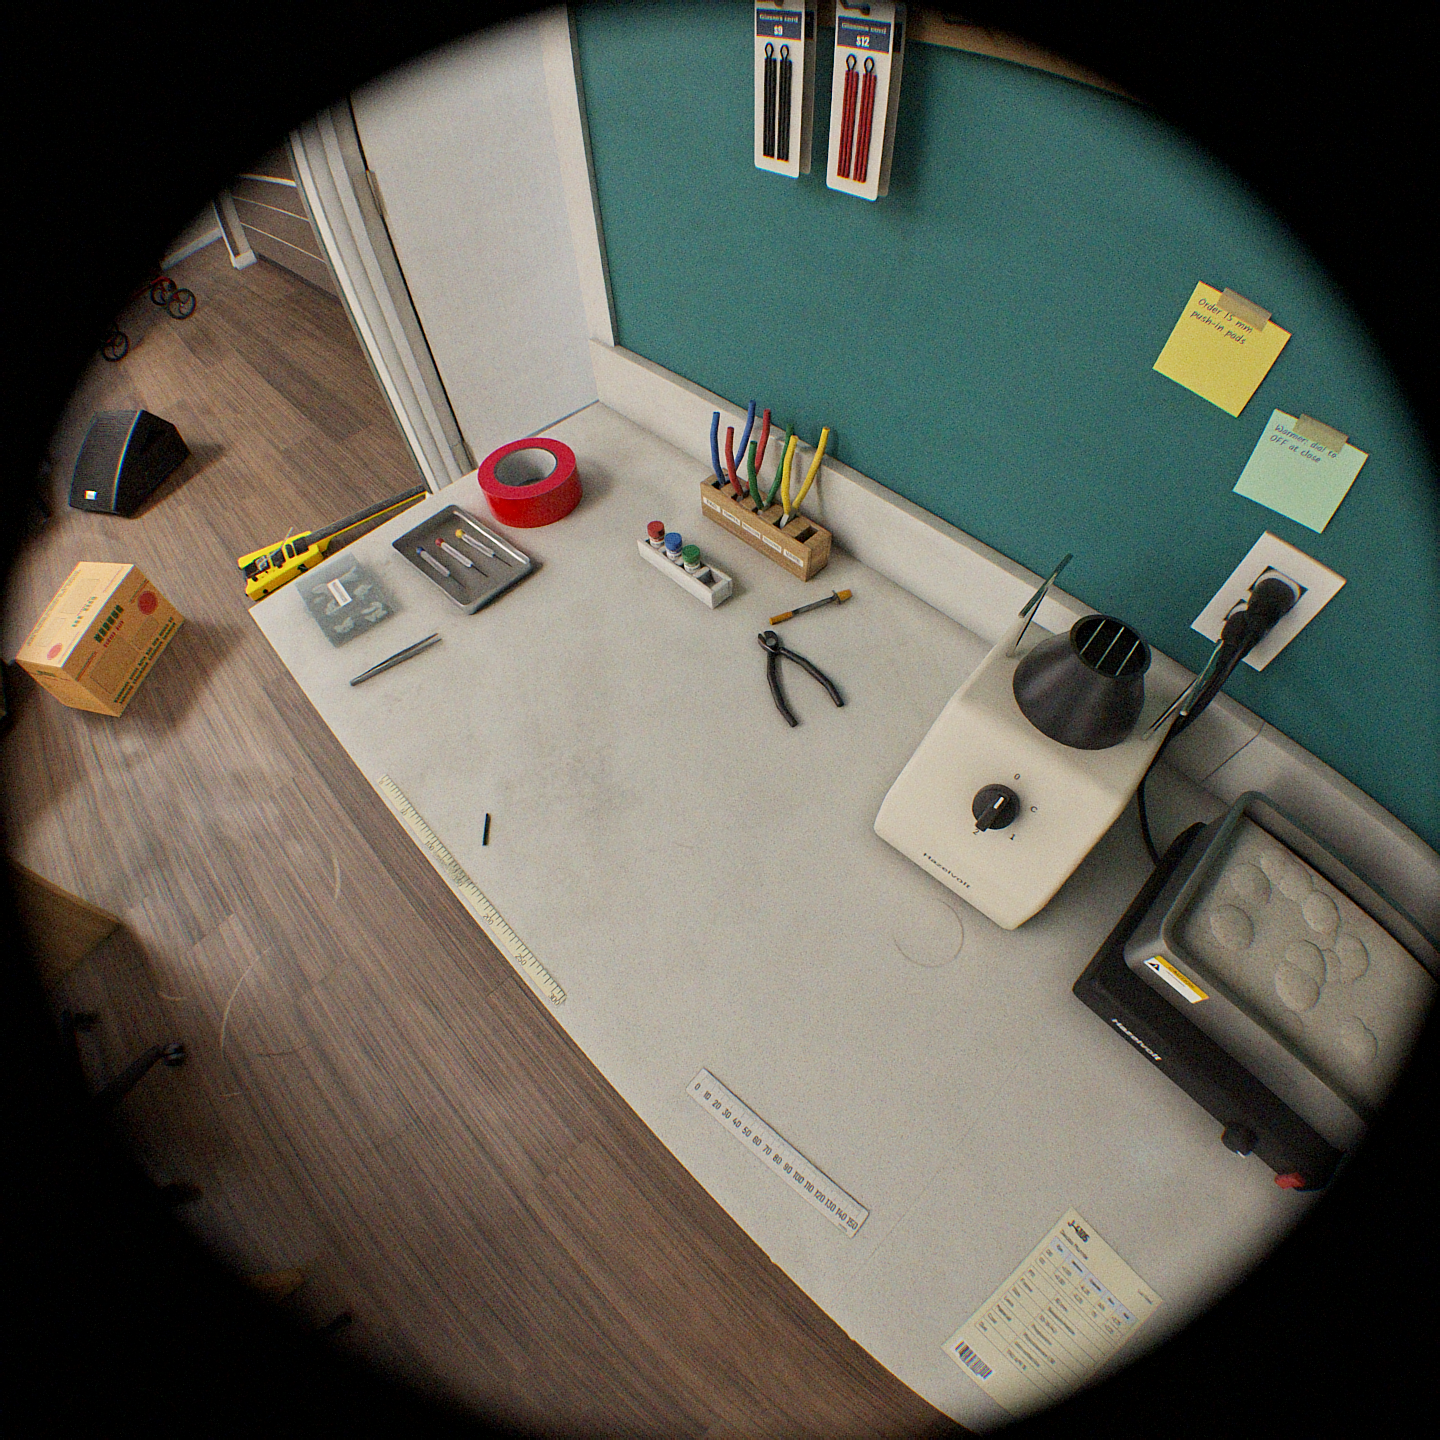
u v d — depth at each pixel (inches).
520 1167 47.60
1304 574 17.41
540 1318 41.99
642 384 34.14
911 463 26.10
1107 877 22.60
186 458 98.14
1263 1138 16.36
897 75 15.44
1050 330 18.71
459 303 63.39
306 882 59.83
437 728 26.22
